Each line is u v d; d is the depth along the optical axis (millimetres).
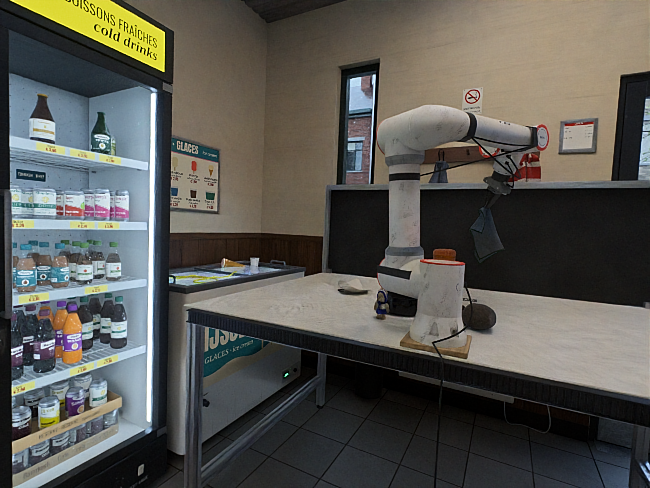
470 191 1876
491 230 1347
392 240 1028
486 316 1046
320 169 2797
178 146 2270
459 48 2280
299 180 2895
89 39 1181
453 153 2298
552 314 1350
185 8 2264
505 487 1634
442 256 1756
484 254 1354
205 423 1794
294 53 2881
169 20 2167
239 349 1990
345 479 1642
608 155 1933
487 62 2205
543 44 2061
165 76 1445
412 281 951
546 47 2054
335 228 2242
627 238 1591
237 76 2721
